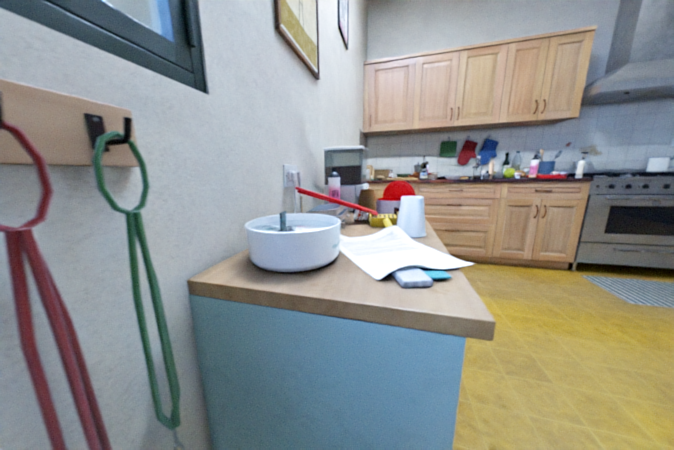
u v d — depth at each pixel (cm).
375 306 33.6
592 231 215.8
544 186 220.2
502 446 85.7
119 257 34.2
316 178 120.4
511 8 246.6
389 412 36.6
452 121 253.8
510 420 94.6
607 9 227.2
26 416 25.9
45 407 23.2
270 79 72.9
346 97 184.1
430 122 259.9
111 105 31.2
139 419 38.0
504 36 252.8
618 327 148.1
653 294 184.4
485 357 126.7
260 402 44.3
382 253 54.6
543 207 223.8
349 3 180.5
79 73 29.1
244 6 59.3
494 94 238.9
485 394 105.8
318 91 117.9
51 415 23.7
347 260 50.9
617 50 223.8
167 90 40.3
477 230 243.9
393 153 308.1
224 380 45.9
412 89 258.2
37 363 22.6
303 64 97.8
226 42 53.6
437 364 32.7
